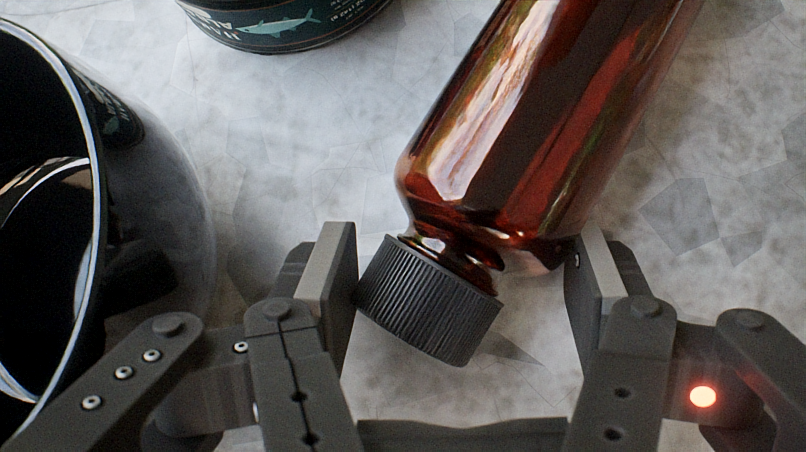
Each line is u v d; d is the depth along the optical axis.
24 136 0.174
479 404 0.166
